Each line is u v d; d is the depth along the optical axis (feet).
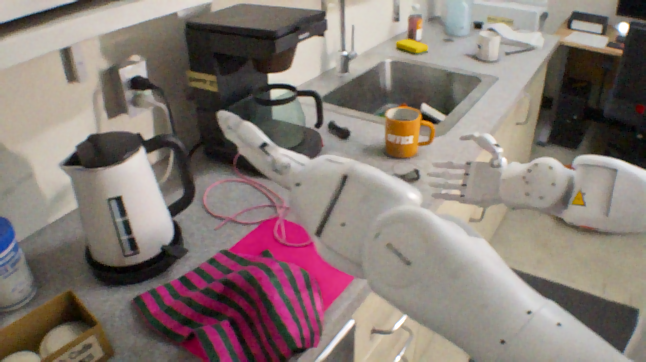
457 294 1.145
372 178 1.392
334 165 1.547
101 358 2.037
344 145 3.787
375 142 3.812
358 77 5.150
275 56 3.098
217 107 3.370
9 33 1.391
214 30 3.035
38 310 2.053
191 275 2.505
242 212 3.058
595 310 5.784
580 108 9.087
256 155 1.768
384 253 1.278
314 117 4.258
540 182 2.158
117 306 2.366
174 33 3.468
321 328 2.141
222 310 2.219
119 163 2.273
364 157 3.613
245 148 1.826
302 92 3.386
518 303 1.100
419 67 5.419
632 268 6.410
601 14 9.573
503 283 1.138
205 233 2.886
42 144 2.830
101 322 2.268
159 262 2.559
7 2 1.310
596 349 0.983
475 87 5.091
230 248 2.740
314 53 5.045
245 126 1.624
